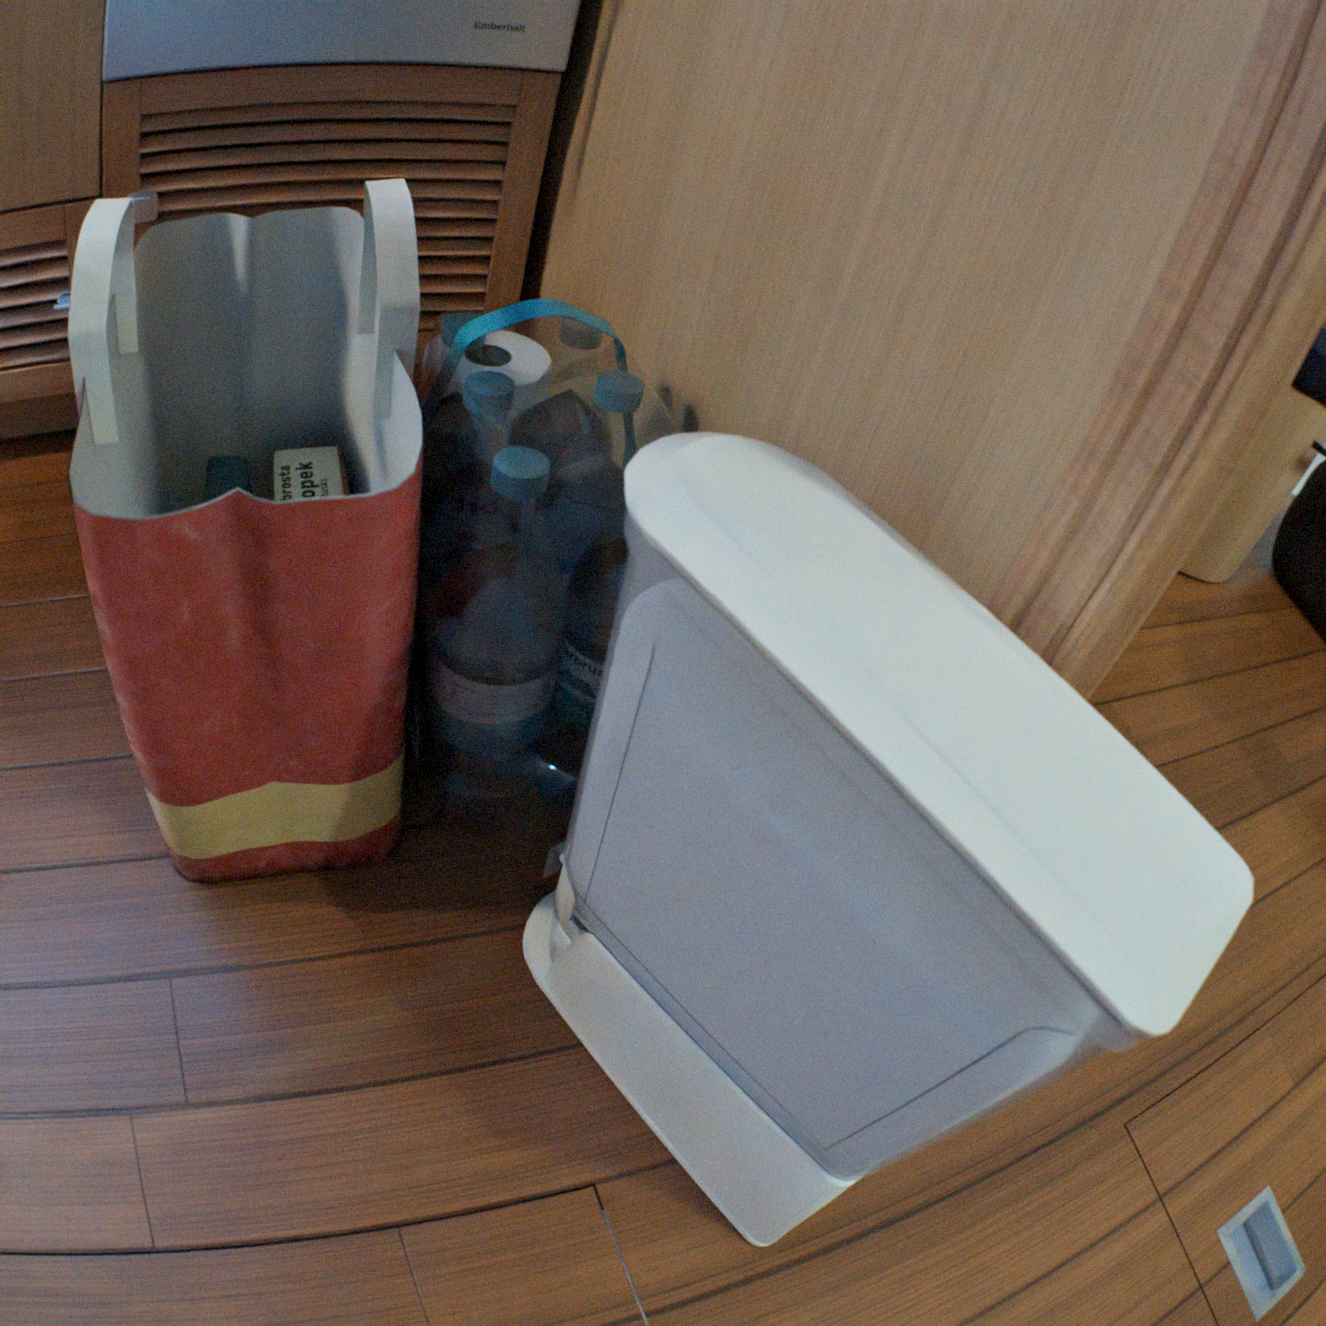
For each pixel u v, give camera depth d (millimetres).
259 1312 416
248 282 688
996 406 392
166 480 791
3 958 524
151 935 576
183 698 472
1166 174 275
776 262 545
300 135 757
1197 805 898
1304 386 966
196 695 476
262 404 791
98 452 503
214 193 773
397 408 538
